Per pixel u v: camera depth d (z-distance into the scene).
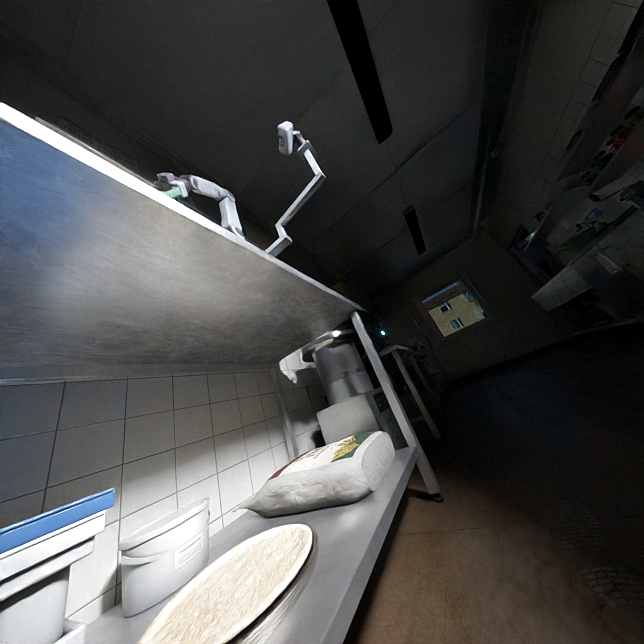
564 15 1.606
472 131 2.491
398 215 3.288
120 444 0.691
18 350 0.525
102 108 1.310
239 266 0.541
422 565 0.537
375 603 0.488
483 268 4.582
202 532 0.564
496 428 1.221
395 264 4.587
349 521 0.477
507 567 0.451
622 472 0.573
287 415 1.231
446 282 5.012
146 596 0.459
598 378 1.363
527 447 0.888
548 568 0.418
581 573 0.389
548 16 1.693
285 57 1.490
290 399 1.410
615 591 0.347
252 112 1.677
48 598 0.174
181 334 0.716
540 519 0.532
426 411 1.408
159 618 0.364
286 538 0.475
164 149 1.660
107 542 0.580
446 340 4.711
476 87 2.093
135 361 0.762
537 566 0.430
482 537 0.547
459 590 0.444
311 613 0.289
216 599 0.362
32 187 0.285
